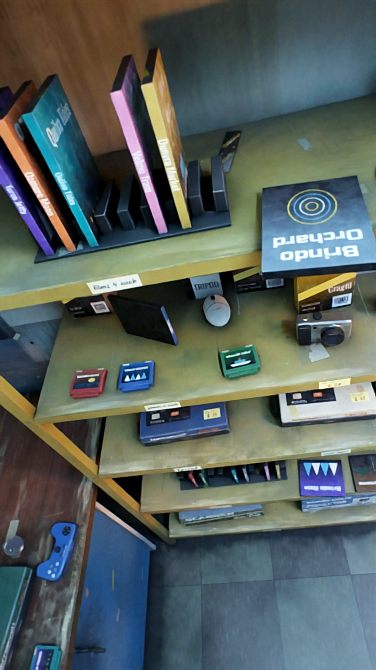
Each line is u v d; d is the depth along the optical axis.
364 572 1.554
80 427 1.355
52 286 0.561
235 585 1.614
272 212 0.543
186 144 0.766
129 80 0.480
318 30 0.673
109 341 0.951
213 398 0.802
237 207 0.593
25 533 1.156
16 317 1.190
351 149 0.632
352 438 1.029
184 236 0.573
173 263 0.538
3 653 0.932
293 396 1.064
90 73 0.710
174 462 1.087
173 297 1.003
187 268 0.540
